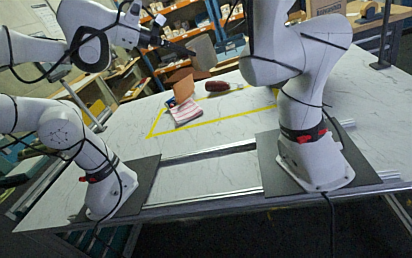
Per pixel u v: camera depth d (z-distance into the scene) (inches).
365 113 28.67
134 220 29.75
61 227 31.71
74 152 25.13
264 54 16.67
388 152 22.90
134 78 137.19
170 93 61.18
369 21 54.77
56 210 34.84
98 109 64.30
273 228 55.28
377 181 19.80
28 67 73.71
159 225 68.32
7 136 63.19
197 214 27.16
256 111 38.19
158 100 59.92
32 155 53.26
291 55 16.53
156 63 154.16
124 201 29.39
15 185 44.47
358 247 45.89
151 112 54.60
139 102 64.13
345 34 16.46
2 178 46.38
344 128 27.80
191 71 114.23
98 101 65.10
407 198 50.26
